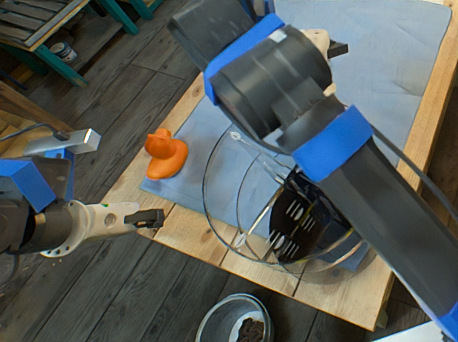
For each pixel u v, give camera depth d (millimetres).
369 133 284
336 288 698
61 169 515
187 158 856
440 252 278
